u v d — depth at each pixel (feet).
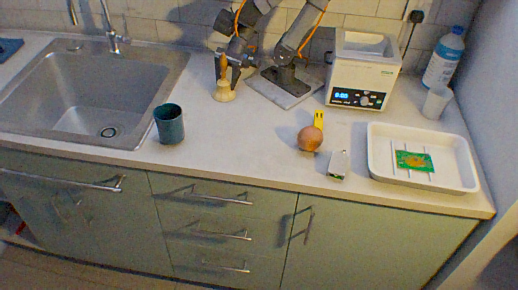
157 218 3.940
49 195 3.970
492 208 2.938
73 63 4.472
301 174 3.126
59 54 4.402
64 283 5.229
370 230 3.467
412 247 3.562
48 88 4.421
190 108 3.717
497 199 2.945
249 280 4.685
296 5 3.995
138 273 5.423
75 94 4.795
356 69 3.444
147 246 4.454
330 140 3.455
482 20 3.569
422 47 4.108
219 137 3.421
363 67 3.418
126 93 4.658
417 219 3.233
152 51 4.470
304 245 3.582
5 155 3.571
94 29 4.624
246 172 3.116
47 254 5.546
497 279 3.536
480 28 3.604
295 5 3.997
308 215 3.458
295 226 3.628
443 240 3.402
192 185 3.410
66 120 4.701
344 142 3.442
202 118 3.611
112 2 4.315
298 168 3.175
